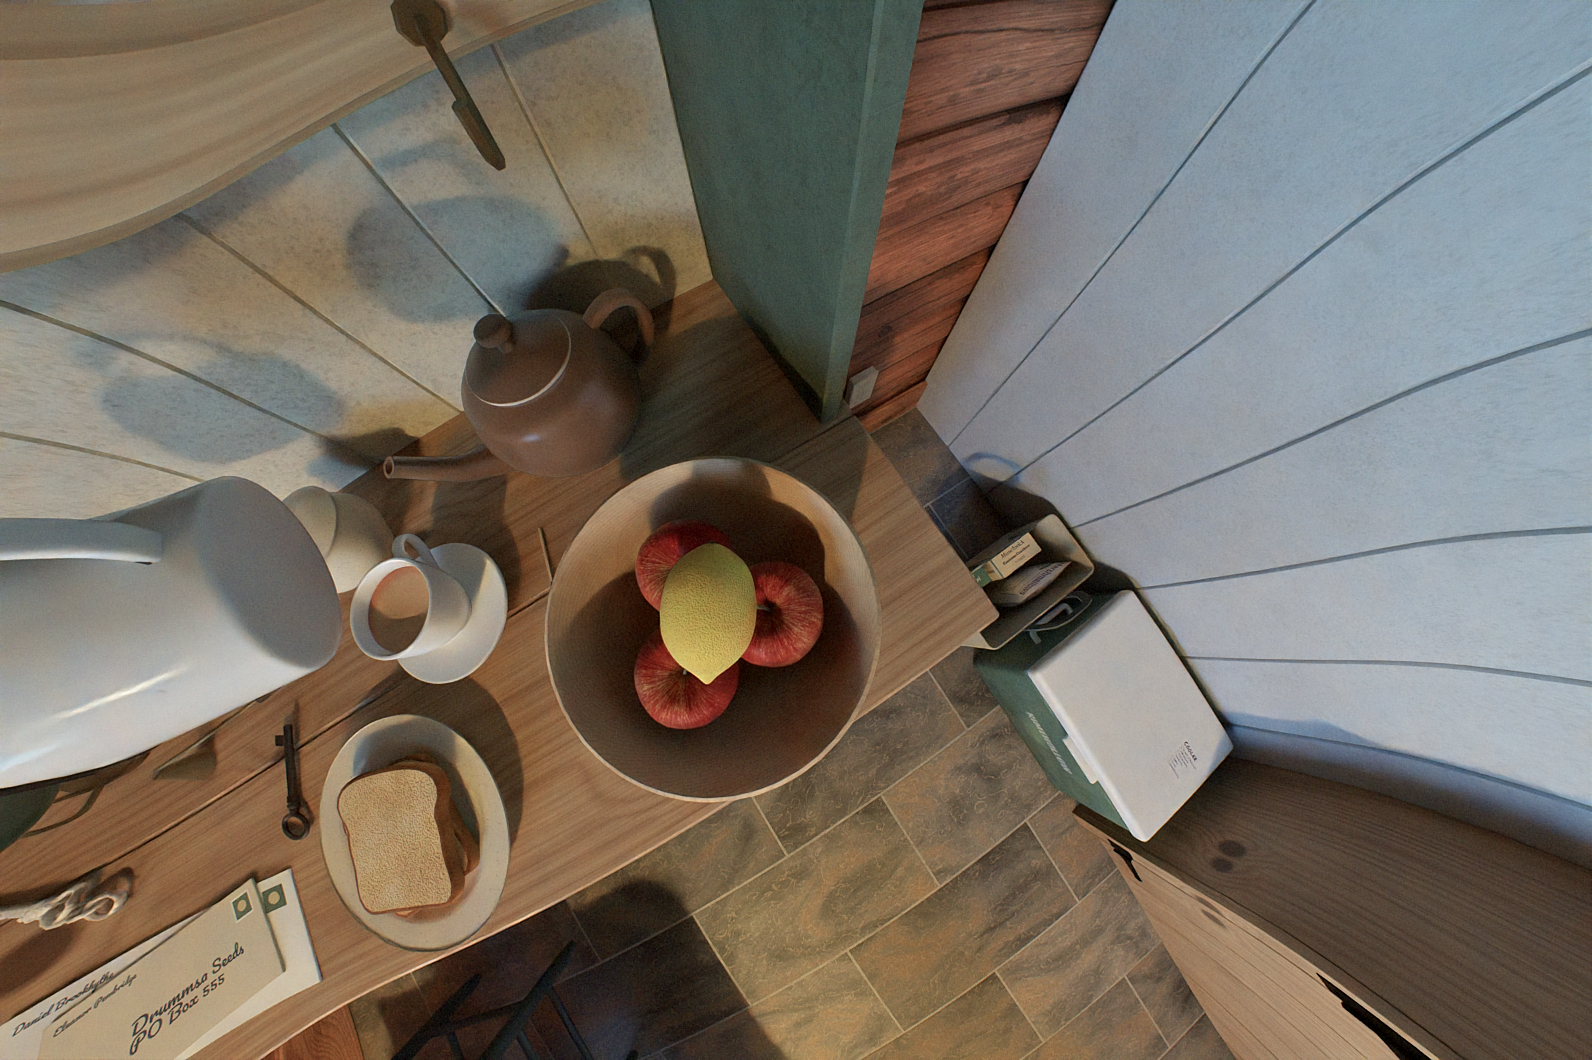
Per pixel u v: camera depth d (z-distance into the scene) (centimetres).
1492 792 39.9
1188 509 69.4
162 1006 24.5
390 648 28.4
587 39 21.3
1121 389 70.4
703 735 29.0
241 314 21.3
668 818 30.5
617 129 27.1
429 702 32.8
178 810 28.9
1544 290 24.8
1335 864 47.9
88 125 5.5
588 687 27.2
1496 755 38.2
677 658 22.6
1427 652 39.9
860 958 94.2
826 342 28.7
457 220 26.2
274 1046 24.1
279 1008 24.7
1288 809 61.1
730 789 23.9
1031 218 67.6
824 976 92.9
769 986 92.2
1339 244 33.1
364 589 28.8
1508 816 39.9
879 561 36.2
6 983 25.6
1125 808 74.7
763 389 41.1
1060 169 58.1
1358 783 54.2
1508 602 32.6
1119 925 93.7
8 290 15.0
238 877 27.5
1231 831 66.7
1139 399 68.2
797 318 30.8
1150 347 61.6
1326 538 48.5
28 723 8.1
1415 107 25.2
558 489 38.3
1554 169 23.1
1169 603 83.6
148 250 16.1
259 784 30.0
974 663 114.3
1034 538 112.7
